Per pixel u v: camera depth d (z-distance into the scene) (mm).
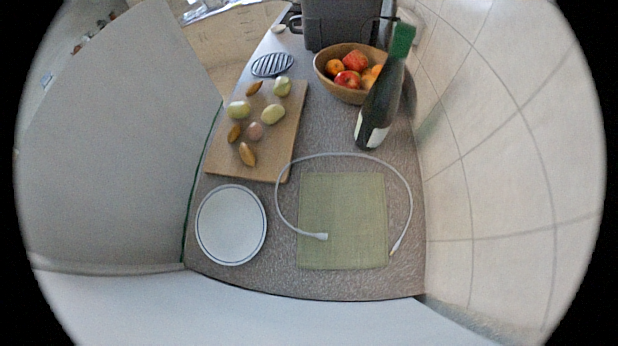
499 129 144
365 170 404
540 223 66
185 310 149
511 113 117
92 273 87
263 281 316
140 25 217
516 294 63
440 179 305
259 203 372
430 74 318
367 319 203
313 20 464
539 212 70
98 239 174
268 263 333
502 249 116
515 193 114
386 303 262
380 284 295
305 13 454
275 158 411
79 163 146
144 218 340
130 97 275
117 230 238
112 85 207
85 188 160
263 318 195
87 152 168
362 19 437
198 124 595
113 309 62
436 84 301
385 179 390
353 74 388
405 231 331
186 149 539
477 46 148
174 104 451
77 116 127
